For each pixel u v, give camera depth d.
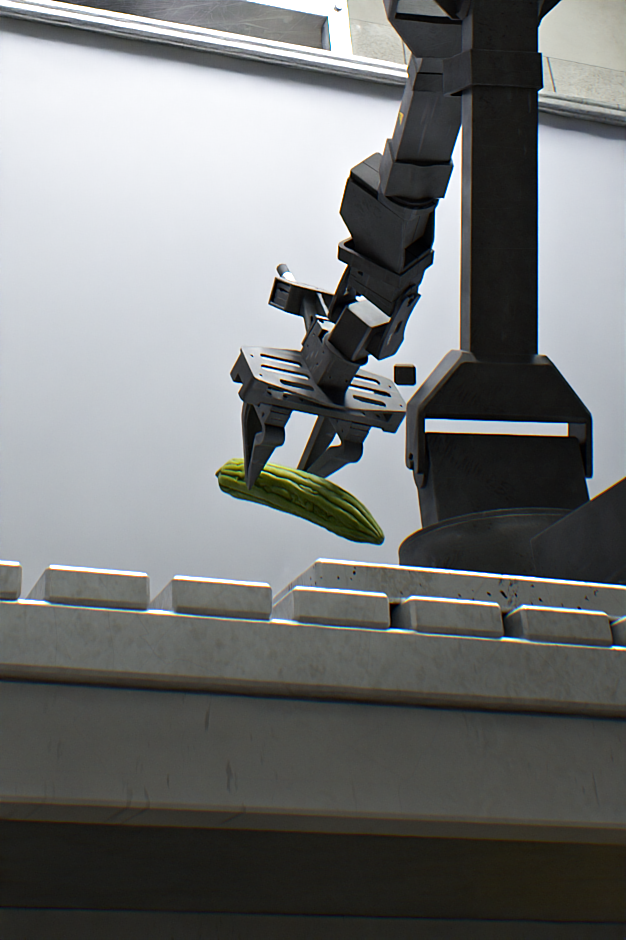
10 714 0.432
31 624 0.440
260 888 0.887
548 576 0.625
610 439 1.393
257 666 0.453
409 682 0.464
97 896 0.918
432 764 0.460
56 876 0.834
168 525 1.205
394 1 0.863
